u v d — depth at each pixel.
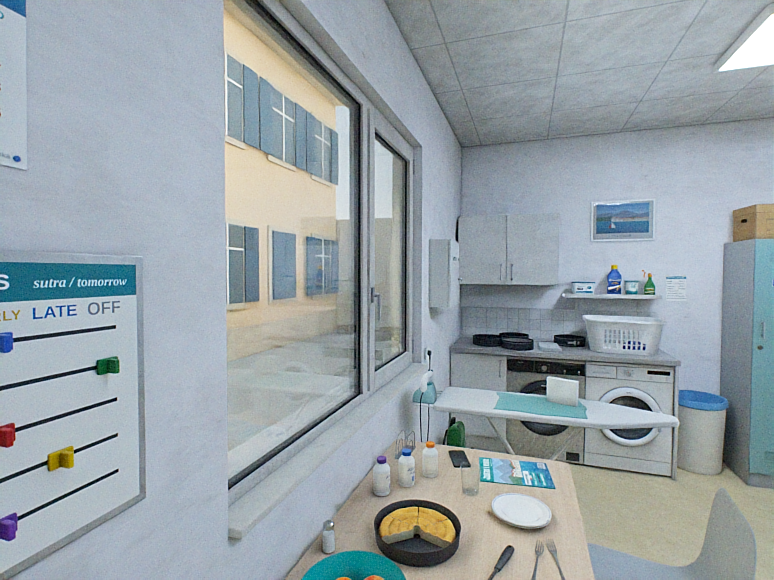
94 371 0.624
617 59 2.400
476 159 4.053
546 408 2.039
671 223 3.538
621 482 3.048
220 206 0.897
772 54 2.261
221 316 0.904
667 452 3.110
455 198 3.801
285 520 1.156
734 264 3.234
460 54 2.348
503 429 3.466
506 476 1.632
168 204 0.767
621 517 2.611
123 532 0.689
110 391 0.648
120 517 0.683
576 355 3.232
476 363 3.524
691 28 2.094
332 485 1.436
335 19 1.417
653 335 3.167
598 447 3.262
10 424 0.517
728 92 2.834
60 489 0.580
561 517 1.366
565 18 2.014
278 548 1.124
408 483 1.552
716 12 1.965
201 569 0.856
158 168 0.746
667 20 2.028
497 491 1.527
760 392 2.957
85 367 0.611
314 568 1.038
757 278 2.945
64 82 0.593
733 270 3.249
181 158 0.795
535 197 3.886
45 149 0.571
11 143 0.531
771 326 2.926
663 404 3.110
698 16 1.996
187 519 0.819
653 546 2.335
